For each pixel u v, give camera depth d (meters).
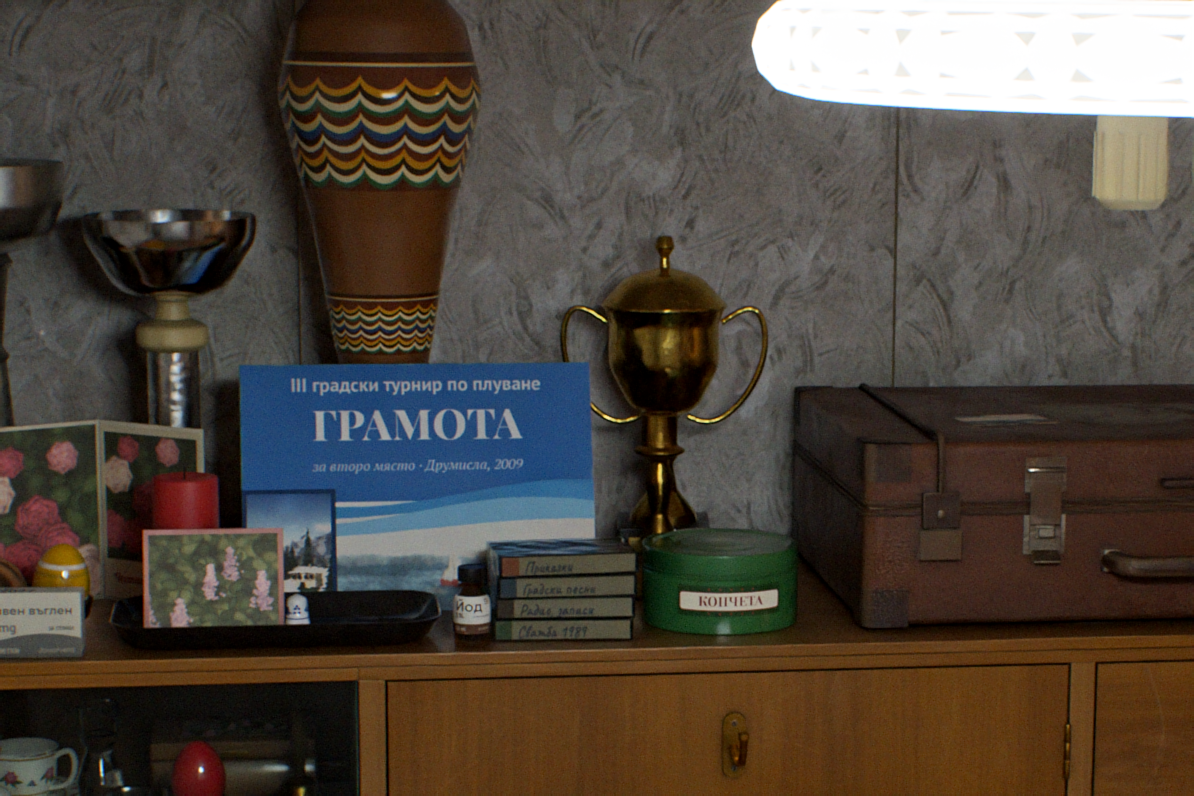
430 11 2.360
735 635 2.313
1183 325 2.713
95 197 2.534
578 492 2.425
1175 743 2.352
